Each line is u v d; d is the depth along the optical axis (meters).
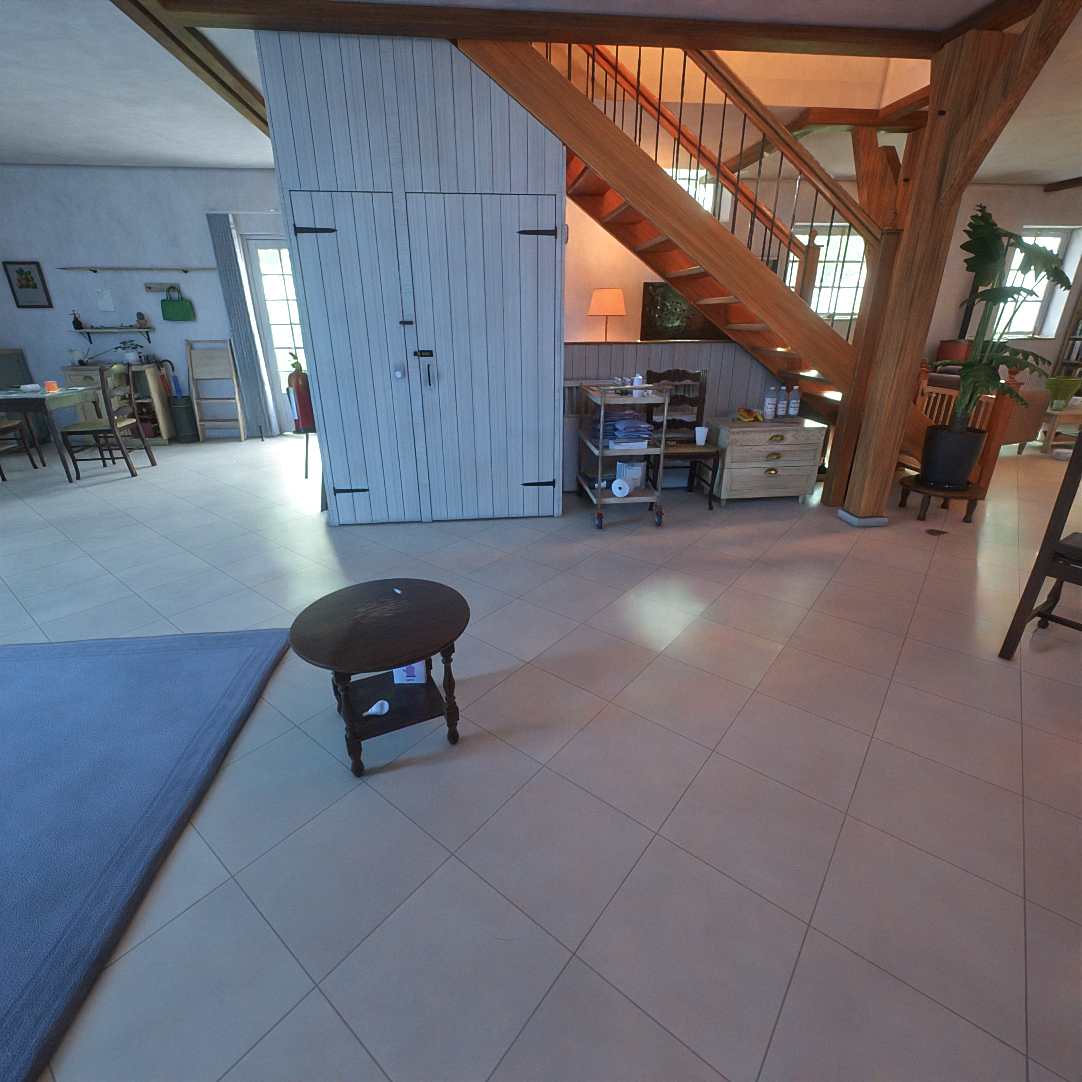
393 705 1.844
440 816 1.594
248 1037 1.109
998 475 4.869
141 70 3.327
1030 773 1.732
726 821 1.574
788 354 3.952
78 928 1.297
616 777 1.725
